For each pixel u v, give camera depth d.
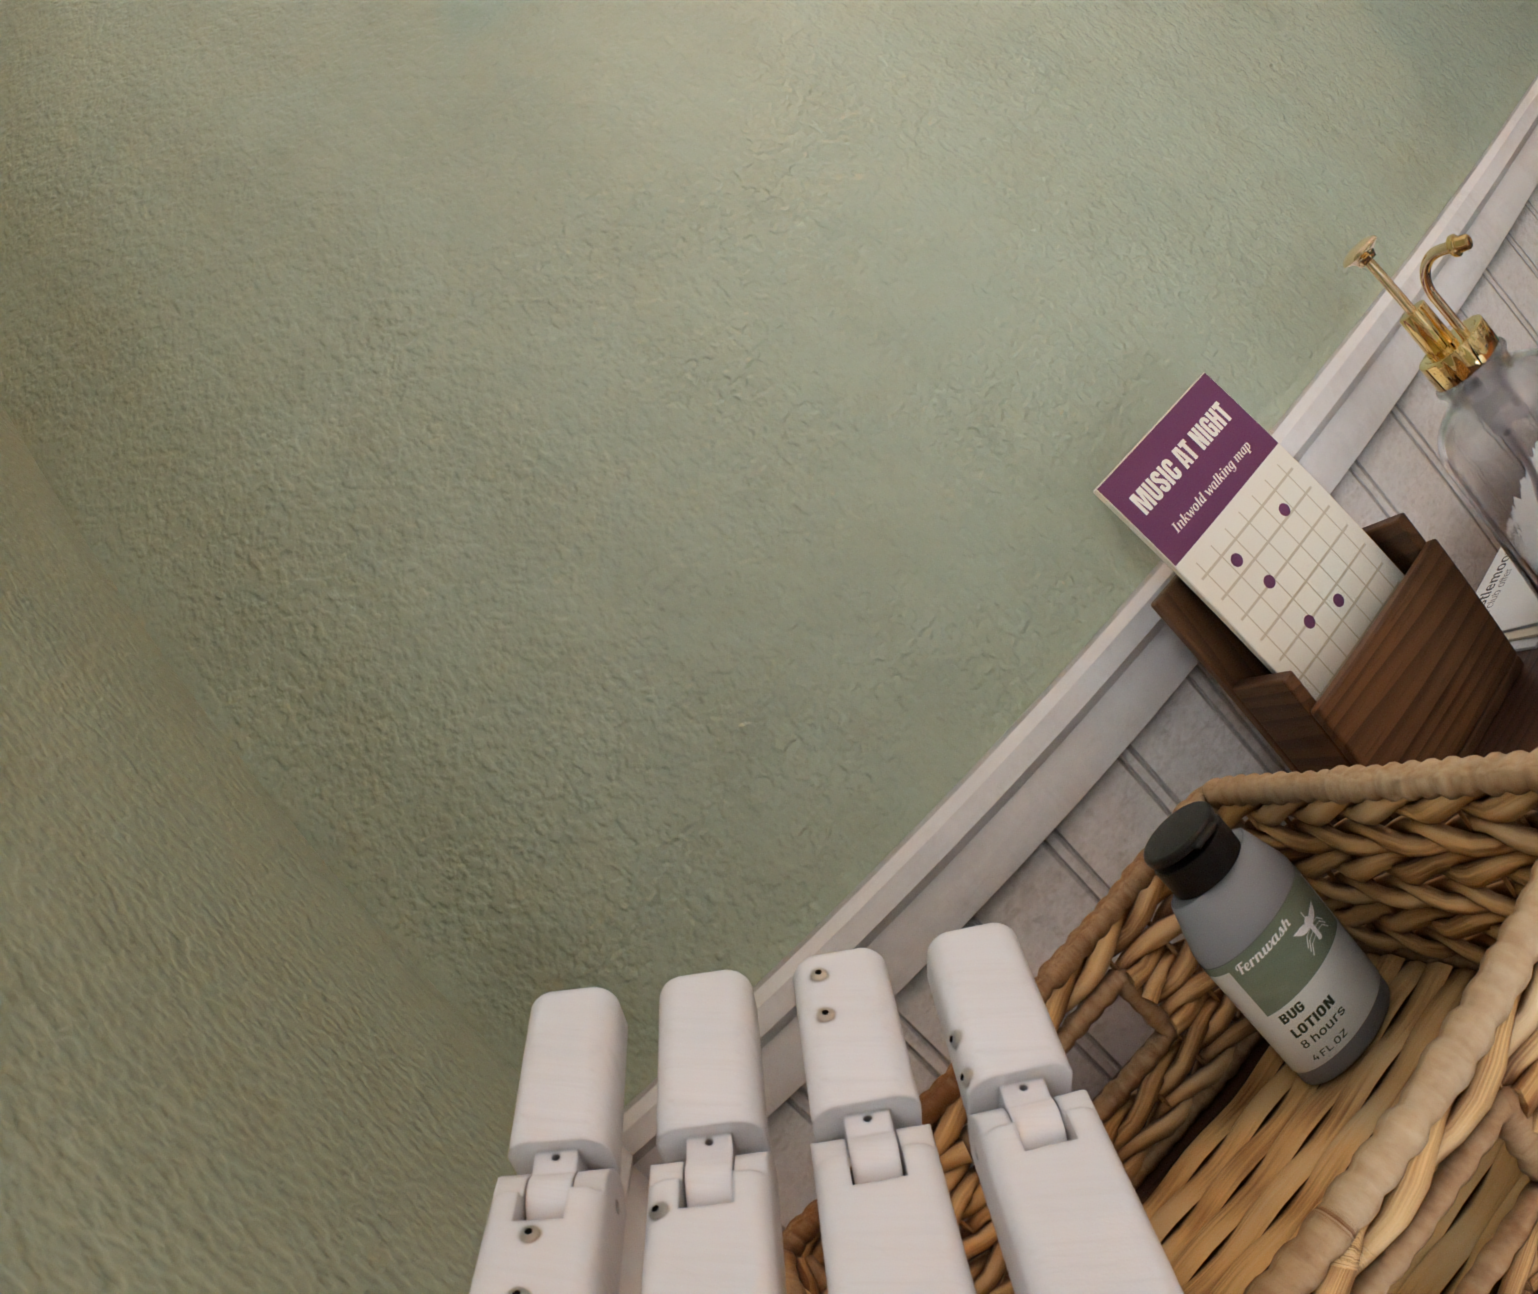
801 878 0.470
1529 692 0.374
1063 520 0.503
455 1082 0.382
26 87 0.498
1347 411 0.515
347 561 0.474
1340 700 0.381
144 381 0.478
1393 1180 0.150
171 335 0.482
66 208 0.488
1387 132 0.565
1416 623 0.388
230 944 0.313
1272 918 0.300
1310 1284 0.145
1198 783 0.490
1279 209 0.543
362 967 0.397
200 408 0.478
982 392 0.509
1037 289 0.520
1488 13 0.607
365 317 0.491
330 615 0.470
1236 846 0.306
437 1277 0.252
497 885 0.459
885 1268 0.082
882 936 0.458
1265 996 0.300
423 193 0.503
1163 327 0.523
